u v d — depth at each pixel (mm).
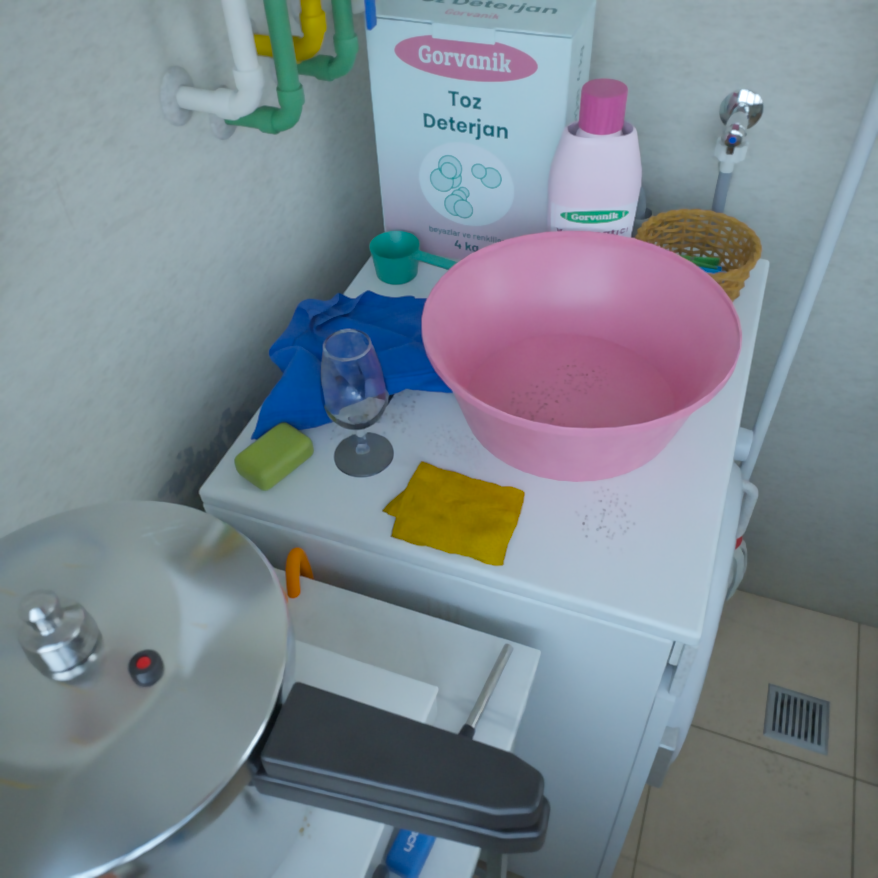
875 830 1416
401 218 1118
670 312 930
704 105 1089
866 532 1508
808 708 1574
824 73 1015
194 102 781
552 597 767
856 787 1465
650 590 762
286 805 538
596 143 895
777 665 1626
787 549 1610
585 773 1006
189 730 438
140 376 842
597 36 1076
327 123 1087
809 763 1495
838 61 1001
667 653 764
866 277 1174
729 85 1061
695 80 1071
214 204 893
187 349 908
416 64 959
